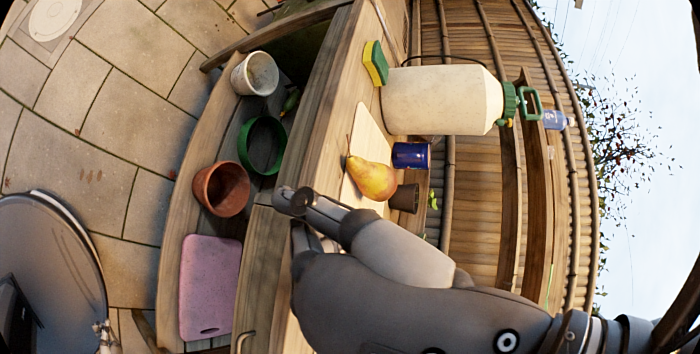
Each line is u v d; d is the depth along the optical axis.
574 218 0.636
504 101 0.432
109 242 0.491
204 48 0.817
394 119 0.530
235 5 0.901
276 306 0.263
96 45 0.341
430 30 1.264
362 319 0.062
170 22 0.613
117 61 0.452
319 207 0.108
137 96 0.575
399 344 0.054
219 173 0.683
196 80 0.820
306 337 0.082
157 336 0.423
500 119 0.451
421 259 0.070
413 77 0.482
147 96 0.617
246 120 0.801
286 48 0.852
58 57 0.198
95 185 0.449
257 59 0.719
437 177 0.968
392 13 0.696
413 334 0.053
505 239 0.585
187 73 0.769
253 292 0.317
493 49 1.018
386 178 0.374
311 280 0.078
